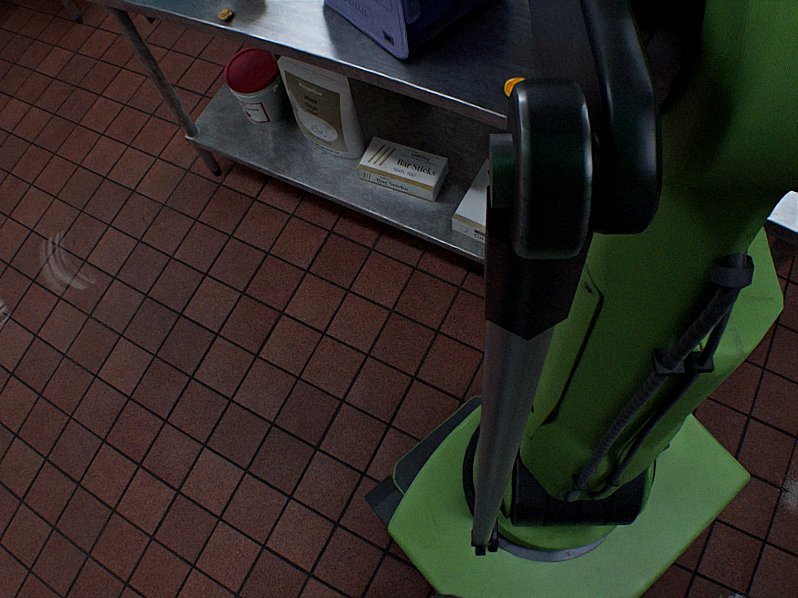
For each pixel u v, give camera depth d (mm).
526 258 89
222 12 1281
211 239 2119
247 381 1906
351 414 1830
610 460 380
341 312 1959
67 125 2427
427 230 1763
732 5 96
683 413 303
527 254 87
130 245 2152
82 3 2741
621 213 82
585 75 90
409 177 1767
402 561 1657
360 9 1148
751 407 1696
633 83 79
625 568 680
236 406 1879
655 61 132
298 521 1727
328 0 1227
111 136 2367
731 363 243
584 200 78
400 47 1123
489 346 140
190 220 2161
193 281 2064
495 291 111
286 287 2015
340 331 1935
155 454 1848
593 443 362
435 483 745
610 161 80
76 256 2168
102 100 2454
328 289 1994
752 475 1624
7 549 1778
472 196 1709
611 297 237
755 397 1705
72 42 2634
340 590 1644
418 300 1944
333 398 1855
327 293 1989
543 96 79
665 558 678
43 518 1807
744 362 1746
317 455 1794
